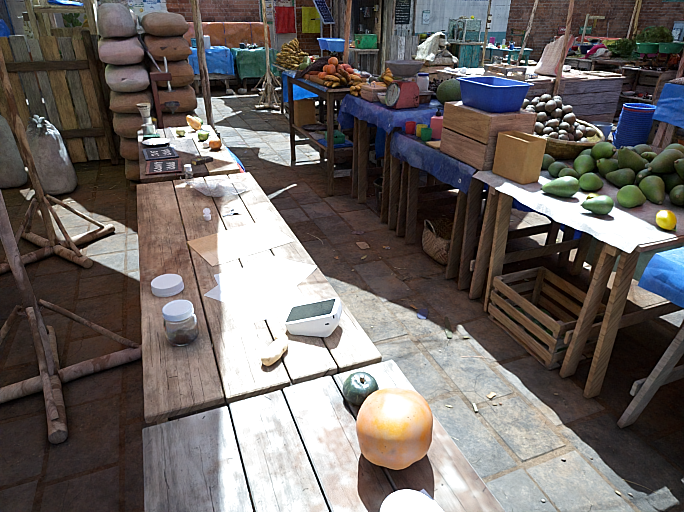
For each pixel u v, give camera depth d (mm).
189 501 761
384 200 3587
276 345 1109
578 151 2474
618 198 1942
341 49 5664
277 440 869
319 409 936
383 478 799
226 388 1029
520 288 2547
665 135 4857
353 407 941
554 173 2270
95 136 4920
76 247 3028
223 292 1374
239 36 9738
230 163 2483
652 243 1654
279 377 1061
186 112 4317
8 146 4209
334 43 5624
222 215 1875
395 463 738
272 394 972
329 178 4142
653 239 1675
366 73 5650
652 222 1811
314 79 4042
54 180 4083
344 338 1187
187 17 10010
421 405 762
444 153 2669
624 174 2114
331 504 757
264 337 1189
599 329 2103
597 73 6014
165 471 810
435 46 7783
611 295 1815
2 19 8189
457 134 2528
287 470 812
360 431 760
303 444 877
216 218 1860
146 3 9633
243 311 1289
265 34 7347
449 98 3266
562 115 2628
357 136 3887
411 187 3165
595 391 2018
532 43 13405
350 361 1110
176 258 1563
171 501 761
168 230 1759
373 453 742
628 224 1792
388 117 3154
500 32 12878
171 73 4046
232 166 2437
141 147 2760
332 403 950
